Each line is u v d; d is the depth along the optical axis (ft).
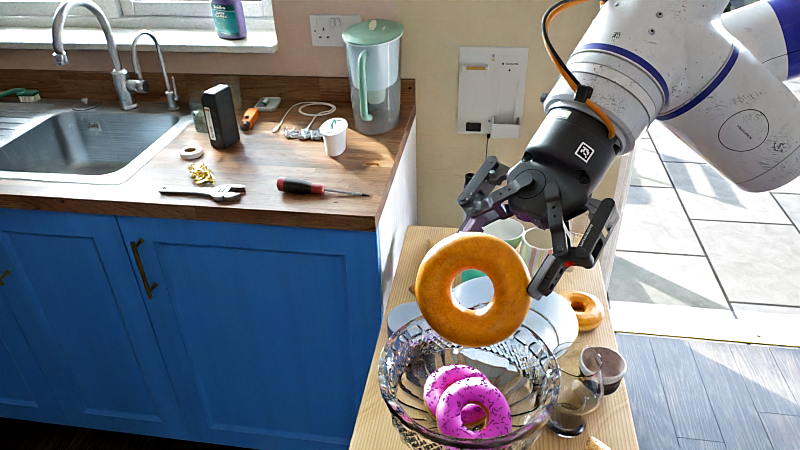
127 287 4.748
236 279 4.550
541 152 1.757
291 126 5.252
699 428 6.017
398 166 4.823
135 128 5.689
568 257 1.654
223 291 4.641
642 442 5.898
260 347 4.920
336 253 4.219
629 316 7.426
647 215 9.419
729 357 6.817
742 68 1.787
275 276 4.470
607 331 3.739
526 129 5.635
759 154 1.866
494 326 1.692
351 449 3.065
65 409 5.808
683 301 7.661
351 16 5.297
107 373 5.440
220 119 4.750
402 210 5.209
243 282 4.556
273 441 5.543
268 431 5.502
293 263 4.372
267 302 4.629
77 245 4.627
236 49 5.566
